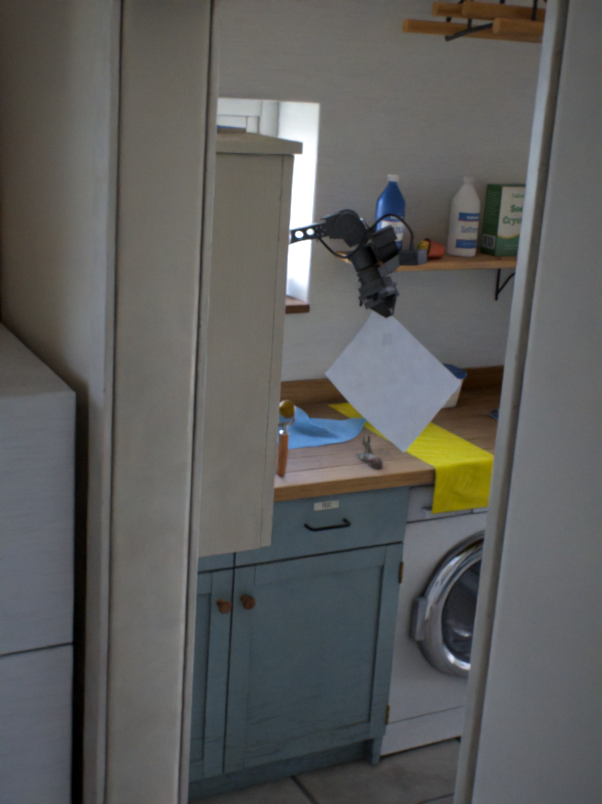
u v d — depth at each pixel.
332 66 3.227
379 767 3.222
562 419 0.539
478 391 3.716
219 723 2.922
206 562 2.774
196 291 1.560
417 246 3.518
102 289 1.515
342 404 3.476
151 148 1.475
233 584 2.829
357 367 2.709
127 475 1.586
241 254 1.673
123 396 1.552
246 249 1.674
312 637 2.991
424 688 3.250
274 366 1.750
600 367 0.514
